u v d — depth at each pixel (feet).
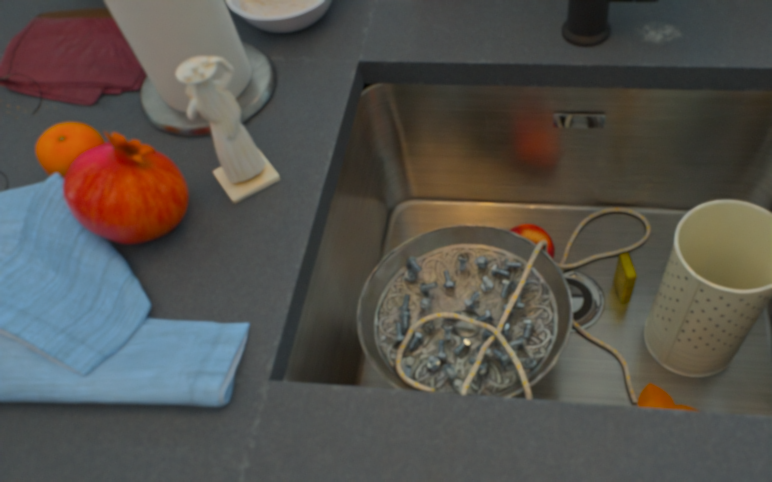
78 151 2.012
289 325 1.858
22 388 1.689
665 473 1.545
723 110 2.388
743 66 2.220
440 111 2.528
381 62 2.353
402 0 2.518
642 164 2.646
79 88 2.344
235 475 1.607
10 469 1.651
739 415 1.605
